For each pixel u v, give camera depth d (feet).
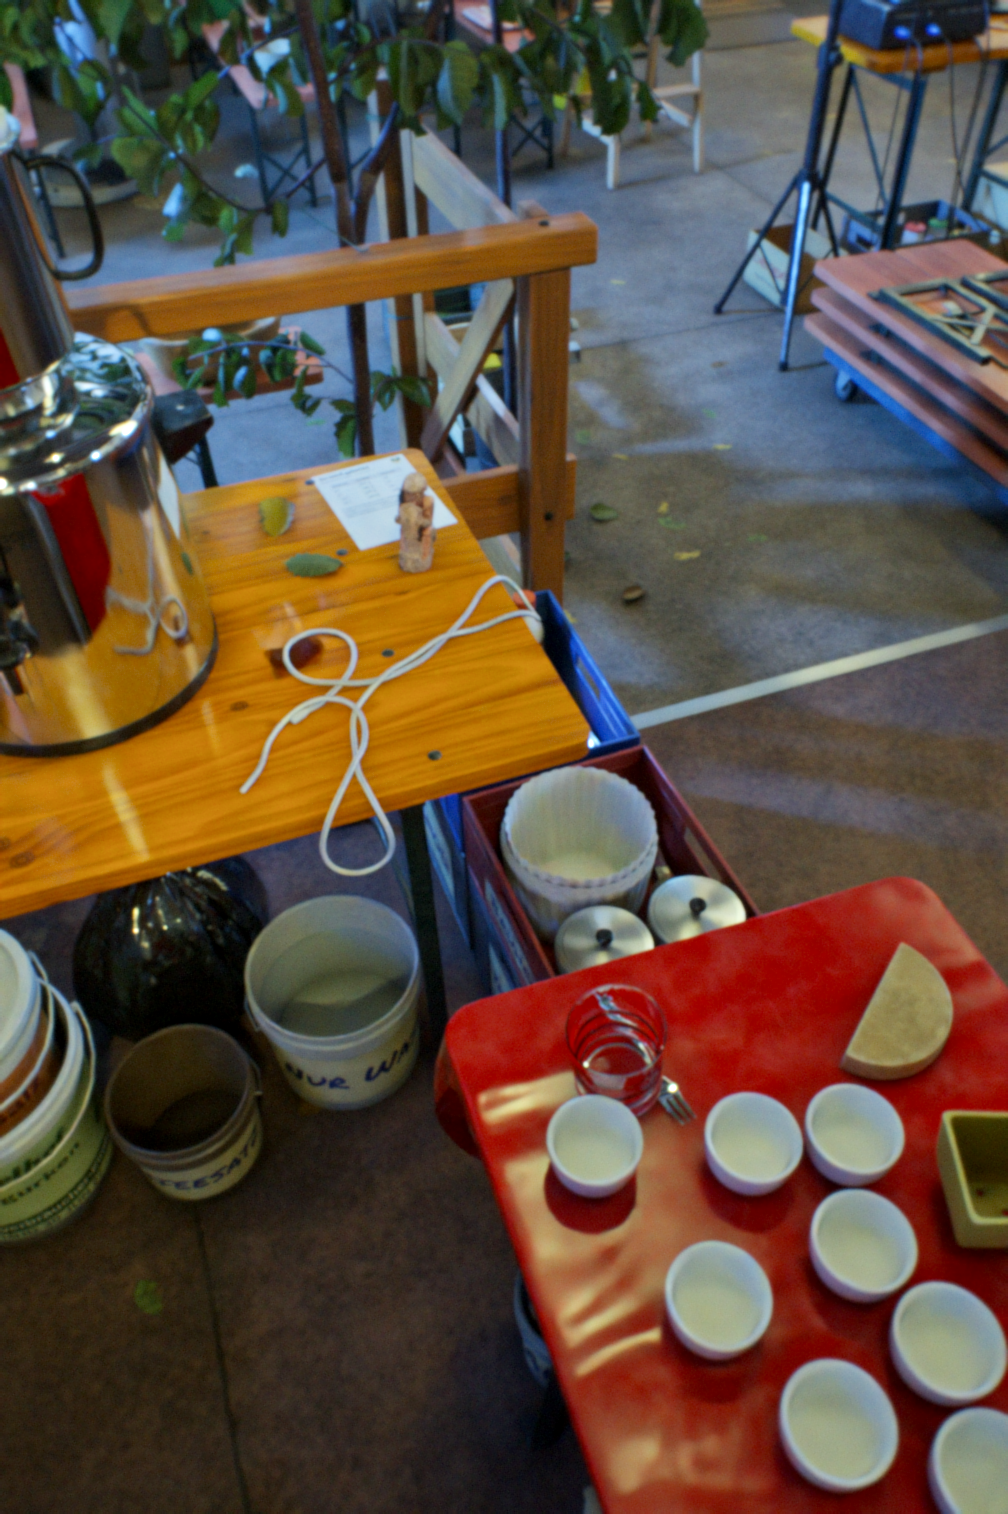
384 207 7.943
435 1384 4.951
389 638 4.712
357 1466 4.737
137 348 12.003
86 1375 4.998
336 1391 4.938
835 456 10.278
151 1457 4.771
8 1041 4.536
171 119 5.920
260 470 10.257
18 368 3.479
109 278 13.285
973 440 9.196
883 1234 2.865
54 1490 4.692
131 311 5.061
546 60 5.278
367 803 4.081
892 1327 2.635
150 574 4.010
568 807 5.590
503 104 4.590
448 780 4.150
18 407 3.619
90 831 3.987
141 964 5.544
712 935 3.601
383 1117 5.833
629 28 5.261
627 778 5.776
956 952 3.541
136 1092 5.542
